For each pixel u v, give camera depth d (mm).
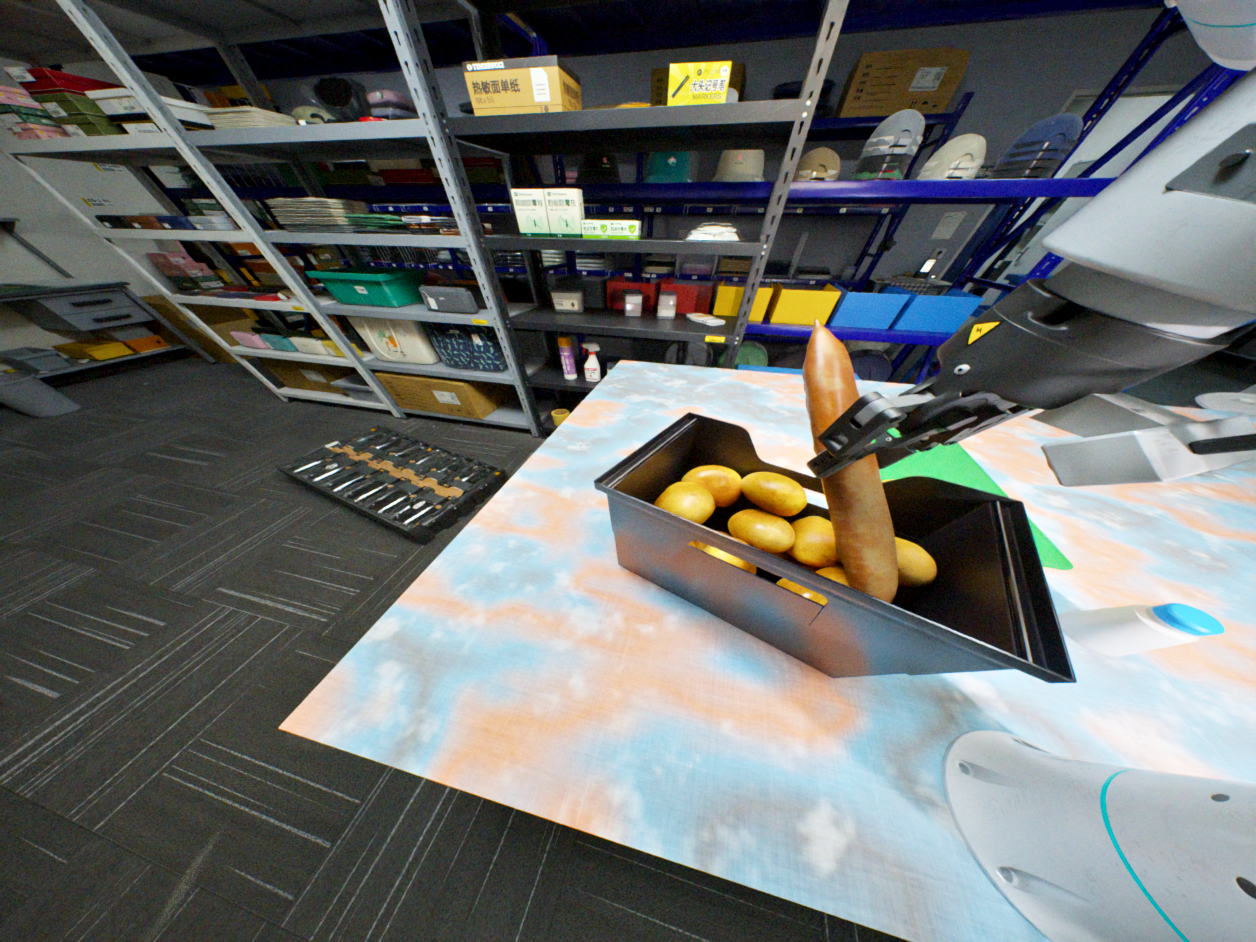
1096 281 123
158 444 1877
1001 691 352
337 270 1543
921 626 205
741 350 1863
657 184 1170
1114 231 108
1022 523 271
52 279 2373
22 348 2324
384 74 2713
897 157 1108
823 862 256
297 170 1365
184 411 2203
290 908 616
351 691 346
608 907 620
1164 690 354
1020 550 256
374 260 3693
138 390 2464
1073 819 219
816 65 685
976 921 235
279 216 1279
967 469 671
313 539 1329
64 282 2269
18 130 1217
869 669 295
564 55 1239
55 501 1491
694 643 389
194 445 1873
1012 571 236
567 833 695
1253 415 891
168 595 1125
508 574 463
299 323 3307
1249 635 404
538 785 289
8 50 1231
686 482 400
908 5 1006
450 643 386
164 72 1537
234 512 1447
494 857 668
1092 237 113
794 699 344
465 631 398
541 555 490
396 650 379
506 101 859
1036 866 231
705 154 2664
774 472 415
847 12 1038
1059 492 620
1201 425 124
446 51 1287
